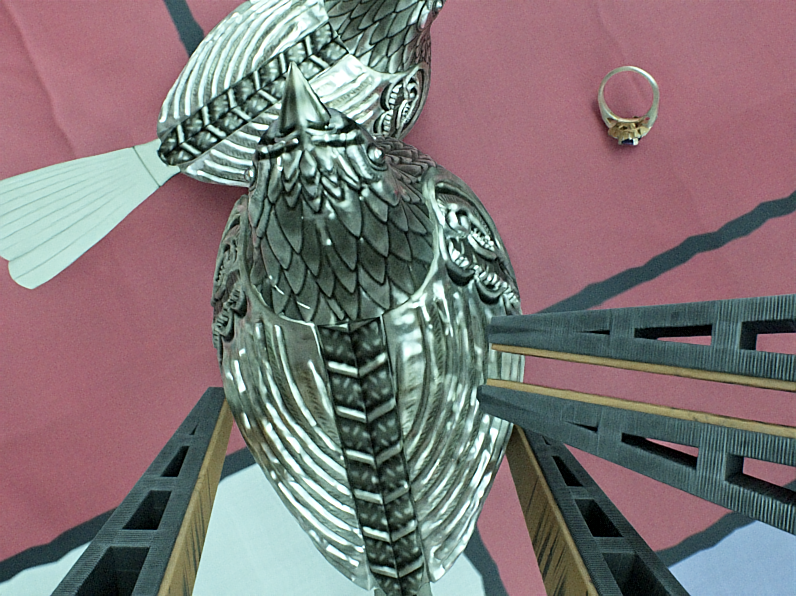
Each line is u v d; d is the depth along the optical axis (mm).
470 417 119
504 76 243
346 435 116
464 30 242
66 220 175
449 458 121
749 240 251
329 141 93
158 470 114
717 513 246
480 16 243
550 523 114
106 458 224
